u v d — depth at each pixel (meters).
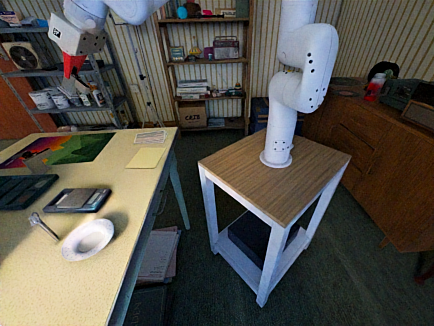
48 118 2.268
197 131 2.498
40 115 2.239
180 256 1.134
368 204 1.150
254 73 2.264
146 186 0.557
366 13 1.614
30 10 1.779
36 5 1.761
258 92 2.408
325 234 1.237
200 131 2.497
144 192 0.537
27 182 0.574
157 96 2.350
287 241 0.941
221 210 1.413
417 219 0.863
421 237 0.872
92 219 0.464
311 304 0.928
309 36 0.402
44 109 1.963
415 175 0.861
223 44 1.839
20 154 0.709
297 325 0.863
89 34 0.433
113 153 0.709
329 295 0.957
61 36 0.415
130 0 0.381
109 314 0.309
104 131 0.864
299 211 0.517
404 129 0.902
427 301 0.929
